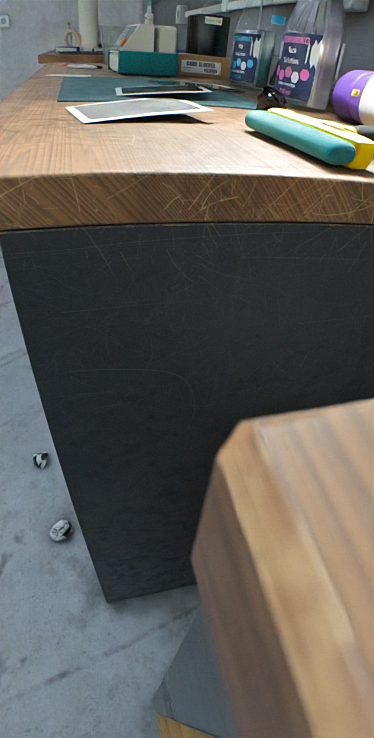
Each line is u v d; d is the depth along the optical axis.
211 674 0.067
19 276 0.229
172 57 0.754
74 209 0.209
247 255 0.260
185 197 0.221
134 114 0.321
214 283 0.270
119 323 0.274
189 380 0.336
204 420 0.384
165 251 0.243
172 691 0.166
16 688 0.648
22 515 0.919
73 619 0.759
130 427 0.363
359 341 0.357
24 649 0.703
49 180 0.195
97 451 0.377
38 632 0.731
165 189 0.214
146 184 0.210
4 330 1.438
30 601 0.775
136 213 0.220
